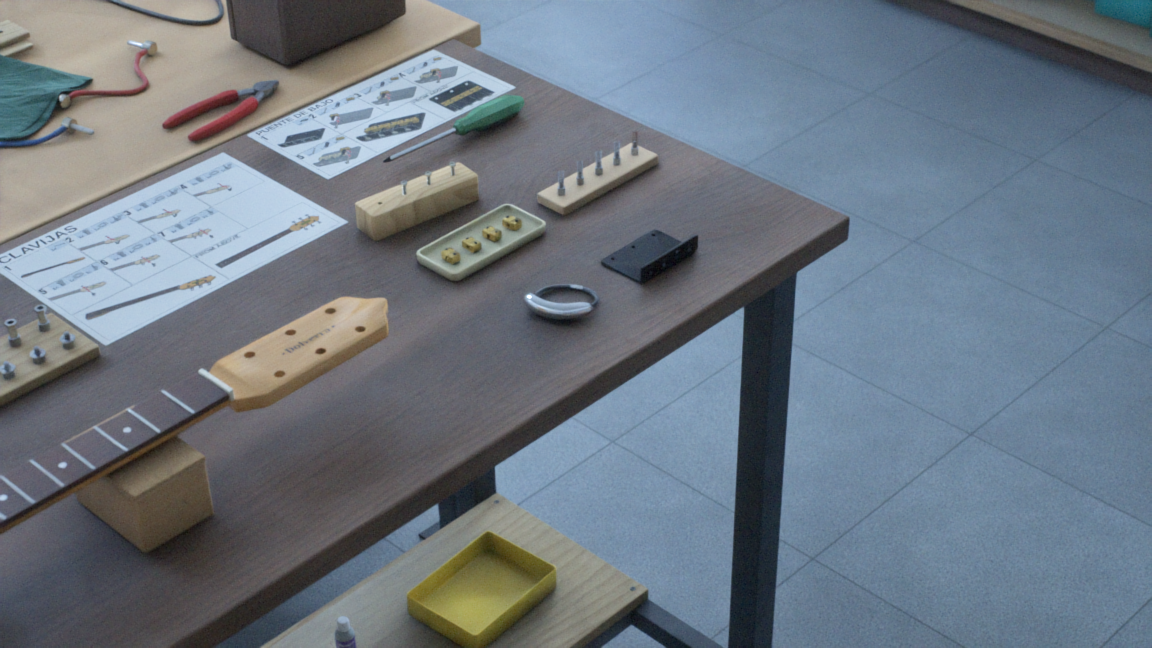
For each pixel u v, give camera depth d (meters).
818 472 2.912
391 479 1.603
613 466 2.932
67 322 1.801
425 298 1.824
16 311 1.818
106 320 1.802
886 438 2.977
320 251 1.895
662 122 3.814
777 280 1.878
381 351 1.754
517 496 2.878
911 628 2.634
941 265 3.373
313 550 1.532
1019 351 3.159
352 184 2.000
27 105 2.137
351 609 2.416
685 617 2.659
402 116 2.117
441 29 2.293
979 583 2.705
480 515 2.561
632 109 3.860
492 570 2.466
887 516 2.826
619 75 3.981
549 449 2.969
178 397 1.561
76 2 2.372
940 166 3.654
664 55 4.051
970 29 4.119
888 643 2.611
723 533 2.801
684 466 2.929
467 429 1.657
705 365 3.142
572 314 1.778
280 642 2.370
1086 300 3.277
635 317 1.792
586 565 2.476
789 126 3.791
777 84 3.936
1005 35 4.060
